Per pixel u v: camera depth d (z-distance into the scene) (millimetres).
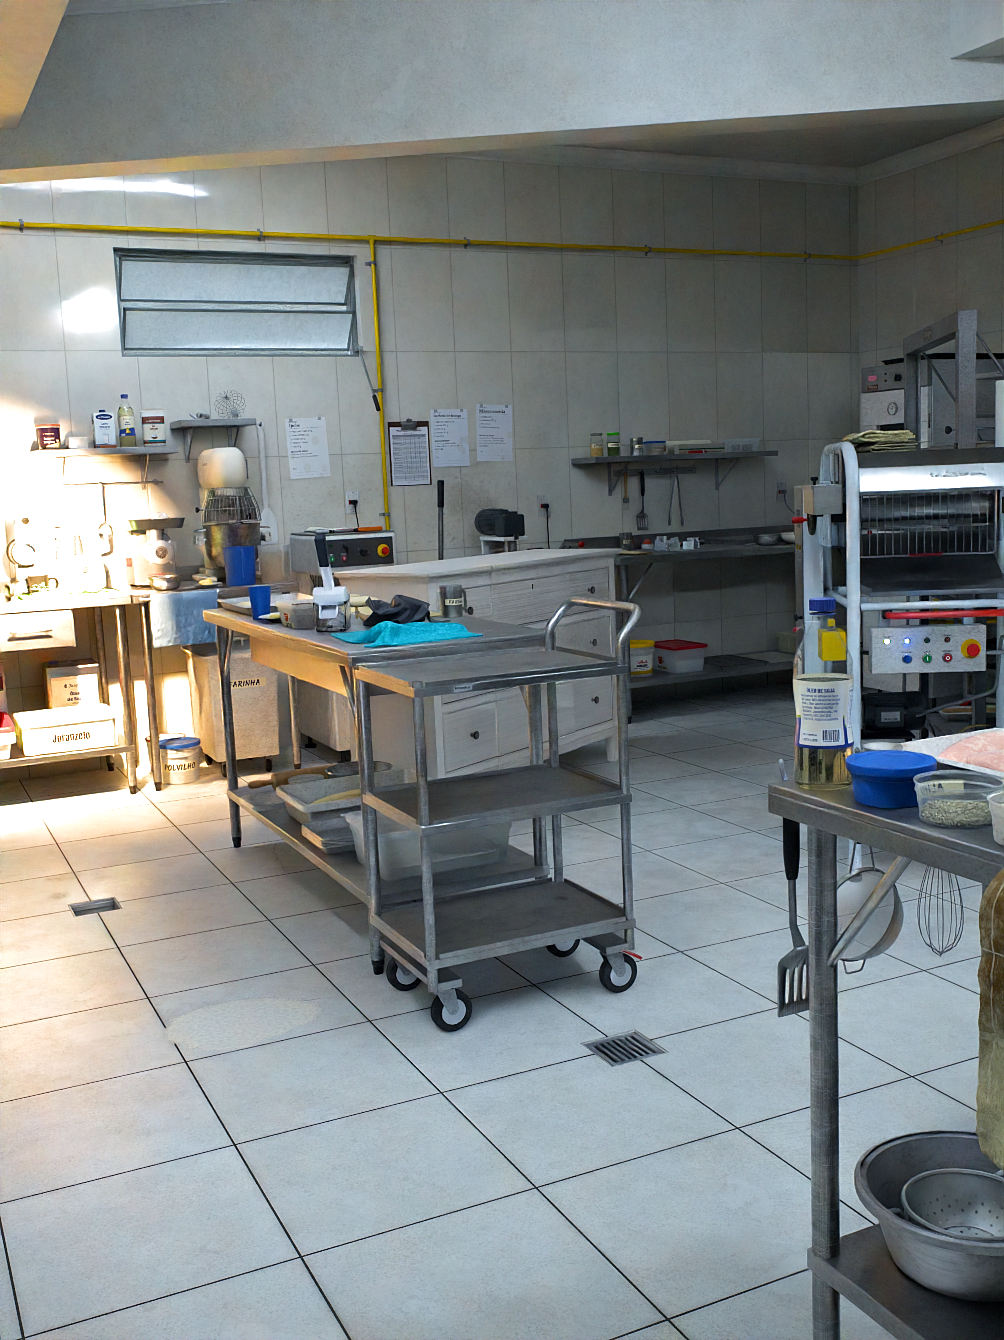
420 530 7040
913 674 6910
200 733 6324
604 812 5210
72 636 5671
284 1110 2820
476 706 5215
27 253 6065
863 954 1919
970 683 6956
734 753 6195
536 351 7218
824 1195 1820
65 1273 2258
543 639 3644
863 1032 3083
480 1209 2403
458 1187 2481
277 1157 2622
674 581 7758
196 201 6363
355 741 5094
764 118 4483
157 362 6366
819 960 1774
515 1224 2350
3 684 6062
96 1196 2504
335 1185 2507
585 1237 2300
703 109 4473
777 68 4432
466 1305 2124
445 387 7013
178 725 6598
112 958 3797
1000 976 1331
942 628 4054
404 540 7007
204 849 4921
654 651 7220
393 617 3963
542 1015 3262
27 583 5965
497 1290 2160
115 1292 2198
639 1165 2532
